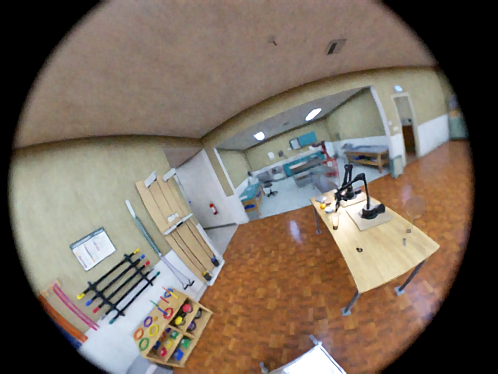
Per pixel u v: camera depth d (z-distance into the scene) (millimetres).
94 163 660
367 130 2212
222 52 688
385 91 892
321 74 1363
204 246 1855
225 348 458
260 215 3403
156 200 1366
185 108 1419
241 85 1406
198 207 3810
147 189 1280
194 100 1340
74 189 412
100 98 384
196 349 430
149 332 332
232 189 3152
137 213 1082
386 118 1169
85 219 474
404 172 1120
